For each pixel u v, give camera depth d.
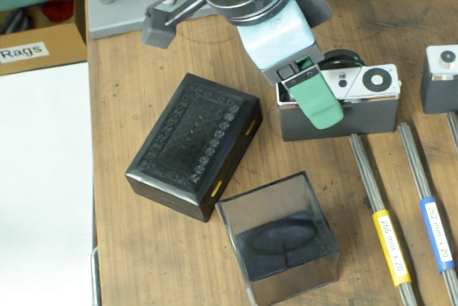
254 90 0.743
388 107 0.659
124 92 0.762
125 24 0.786
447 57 0.644
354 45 0.755
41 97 1.010
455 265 0.631
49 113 0.996
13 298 0.872
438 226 0.634
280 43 0.554
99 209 0.701
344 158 0.694
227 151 0.667
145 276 0.663
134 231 0.685
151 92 0.758
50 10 1.743
